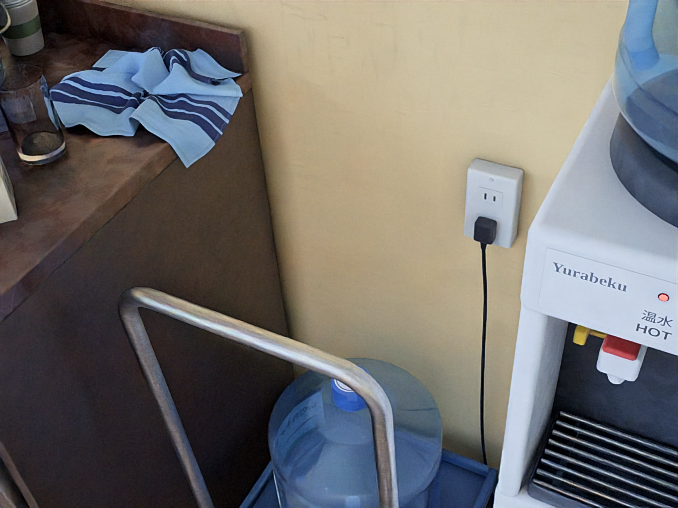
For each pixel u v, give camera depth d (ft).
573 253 2.257
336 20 3.609
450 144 3.744
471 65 3.435
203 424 4.523
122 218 3.397
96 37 4.230
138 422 3.936
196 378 4.313
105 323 3.493
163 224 3.665
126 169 3.410
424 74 3.572
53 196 3.306
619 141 2.404
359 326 4.912
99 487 3.797
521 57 3.304
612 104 2.684
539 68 3.297
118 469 3.896
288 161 4.308
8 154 3.536
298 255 4.760
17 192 3.339
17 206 3.273
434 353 4.742
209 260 4.098
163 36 4.003
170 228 3.722
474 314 4.378
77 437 3.542
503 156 3.649
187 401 4.296
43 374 3.232
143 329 3.224
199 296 4.109
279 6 3.706
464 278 4.243
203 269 4.071
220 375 4.539
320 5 3.599
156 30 3.999
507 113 3.499
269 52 3.903
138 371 3.815
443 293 4.389
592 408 3.247
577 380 3.187
